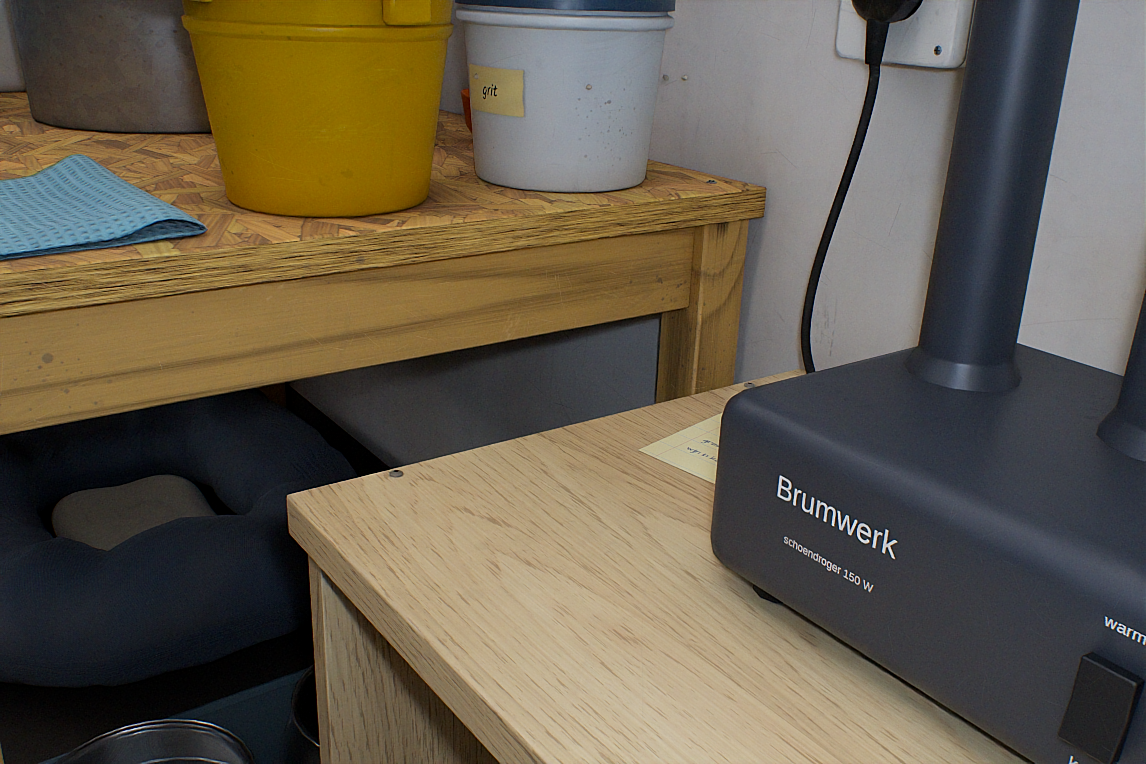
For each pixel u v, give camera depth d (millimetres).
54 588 1025
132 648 1033
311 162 611
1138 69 556
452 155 863
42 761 995
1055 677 350
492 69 709
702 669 431
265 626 1120
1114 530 352
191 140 887
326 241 591
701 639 451
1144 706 327
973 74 441
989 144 440
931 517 381
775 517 446
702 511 559
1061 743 353
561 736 390
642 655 439
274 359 618
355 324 642
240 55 588
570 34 683
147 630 1038
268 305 606
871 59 612
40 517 1306
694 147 842
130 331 565
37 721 1047
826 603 430
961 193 454
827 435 423
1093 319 601
